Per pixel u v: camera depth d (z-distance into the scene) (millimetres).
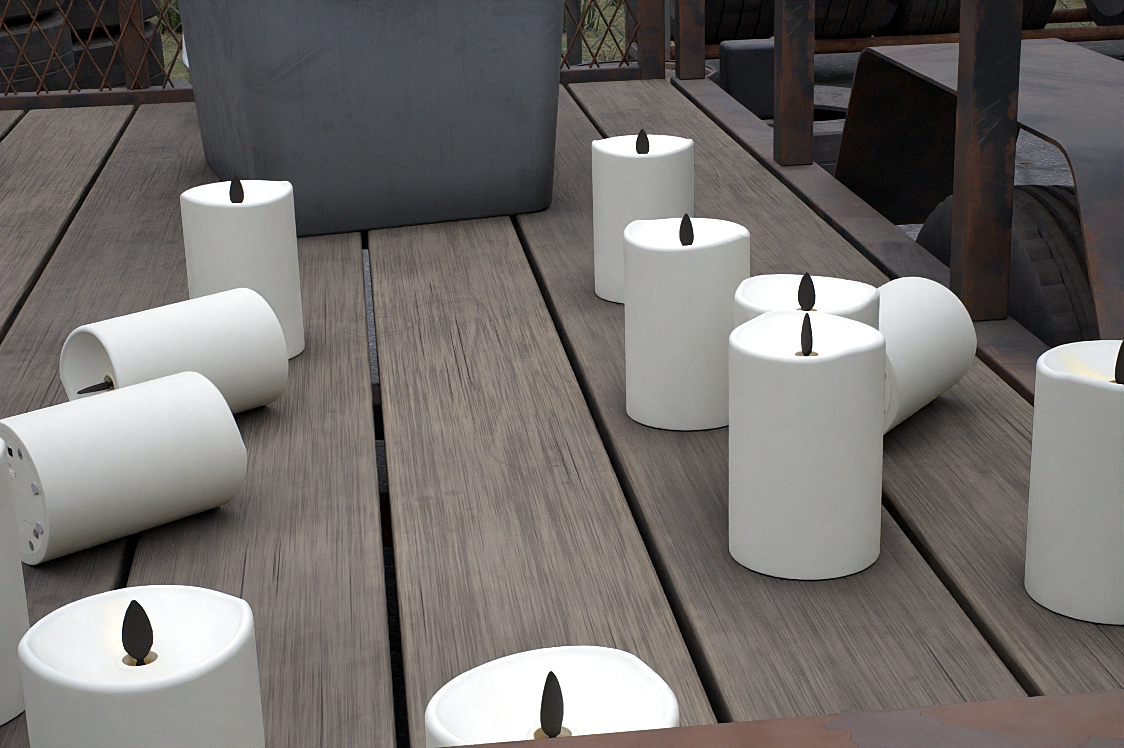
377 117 1713
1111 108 1431
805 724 148
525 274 1582
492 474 1132
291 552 1027
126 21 2467
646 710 599
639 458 1151
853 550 971
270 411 1258
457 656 900
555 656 627
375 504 1092
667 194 1455
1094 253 1275
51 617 668
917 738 145
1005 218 1379
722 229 1215
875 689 855
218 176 2014
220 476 1053
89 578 1001
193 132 2273
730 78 2504
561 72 2555
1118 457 883
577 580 980
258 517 1077
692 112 2304
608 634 918
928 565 988
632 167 1445
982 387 1262
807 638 907
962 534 1024
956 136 1388
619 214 1462
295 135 1693
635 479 1118
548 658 627
